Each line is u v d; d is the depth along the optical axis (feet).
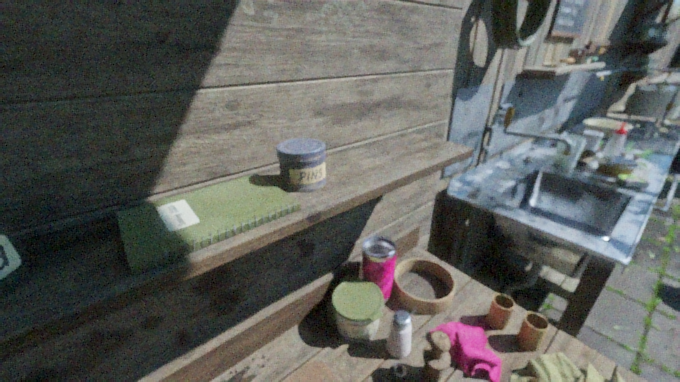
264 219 1.261
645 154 5.379
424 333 2.310
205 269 1.087
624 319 5.470
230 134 1.586
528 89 4.827
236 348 2.023
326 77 1.863
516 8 2.960
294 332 2.318
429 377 1.943
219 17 1.362
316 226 2.274
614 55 8.172
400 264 2.802
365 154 2.105
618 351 4.895
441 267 2.793
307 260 2.342
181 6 1.256
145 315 1.625
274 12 1.516
